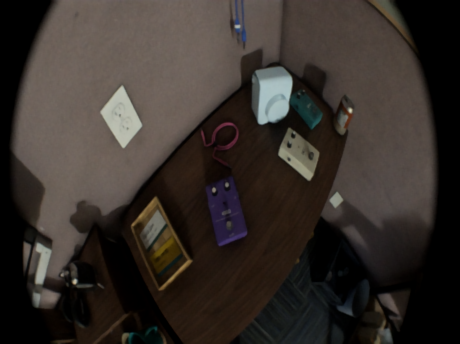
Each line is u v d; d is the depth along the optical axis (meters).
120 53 0.203
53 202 0.161
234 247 0.362
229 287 0.326
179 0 0.223
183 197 0.422
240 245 0.362
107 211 0.362
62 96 0.121
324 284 0.728
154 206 0.412
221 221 0.352
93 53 0.148
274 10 0.426
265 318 0.876
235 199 0.368
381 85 0.233
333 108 0.538
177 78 0.357
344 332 0.602
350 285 0.700
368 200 0.515
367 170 0.471
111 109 0.248
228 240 0.338
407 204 0.215
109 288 0.250
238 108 0.519
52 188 0.153
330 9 0.268
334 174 0.396
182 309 0.310
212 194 0.374
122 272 0.361
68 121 0.158
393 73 0.151
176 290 0.330
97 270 0.266
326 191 0.381
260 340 0.803
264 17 0.423
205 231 0.383
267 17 0.432
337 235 0.906
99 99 0.213
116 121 0.274
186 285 0.334
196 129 0.520
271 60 0.617
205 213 0.400
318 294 0.862
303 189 0.394
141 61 0.255
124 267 0.391
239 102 0.530
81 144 0.213
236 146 0.464
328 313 0.760
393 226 0.332
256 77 0.400
